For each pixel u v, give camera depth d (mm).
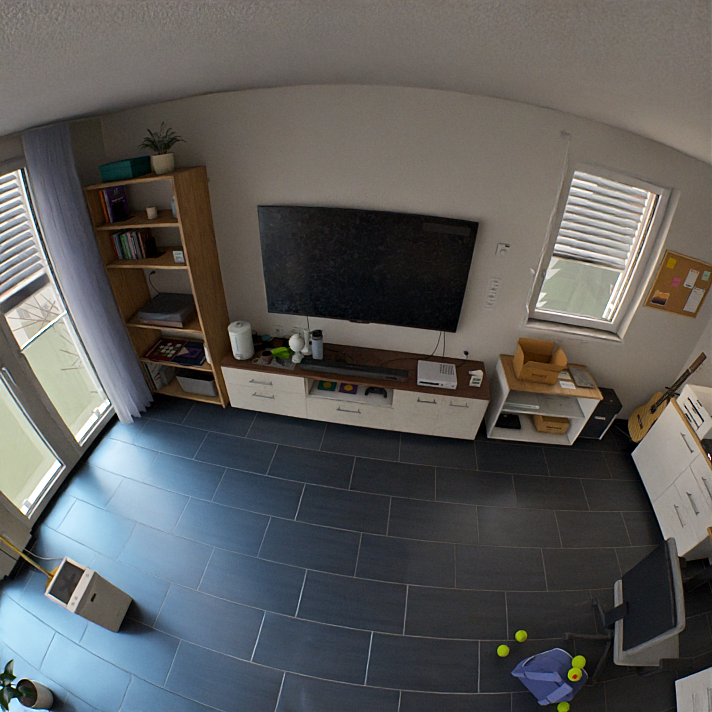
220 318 2680
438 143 1828
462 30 538
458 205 2039
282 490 2353
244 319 2855
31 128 1314
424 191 2024
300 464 2537
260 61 953
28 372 1840
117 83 899
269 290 2560
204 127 1930
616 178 1757
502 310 2429
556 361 2376
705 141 816
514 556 1962
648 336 2293
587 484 2366
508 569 1896
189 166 2108
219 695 1295
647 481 2203
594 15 293
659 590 958
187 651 1458
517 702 1258
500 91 1332
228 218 2323
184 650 1459
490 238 2129
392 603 1762
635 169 1626
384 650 1548
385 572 1914
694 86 376
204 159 2069
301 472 2481
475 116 1689
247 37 636
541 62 658
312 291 2512
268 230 2267
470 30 528
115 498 2168
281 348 2722
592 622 1549
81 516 2009
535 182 1849
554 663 1154
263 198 2202
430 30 571
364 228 2165
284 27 579
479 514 2220
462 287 2302
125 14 342
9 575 1485
